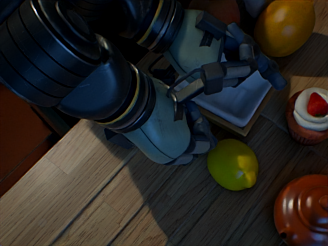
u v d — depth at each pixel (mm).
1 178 1577
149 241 587
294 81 674
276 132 645
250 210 607
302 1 621
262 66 572
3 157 1603
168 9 471
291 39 630
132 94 384
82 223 594
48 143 1625
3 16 329
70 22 313
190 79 503
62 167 619
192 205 605
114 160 624
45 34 301
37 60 308
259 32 644
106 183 613
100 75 350
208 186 614
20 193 605
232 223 597
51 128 1522
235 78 545
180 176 619
